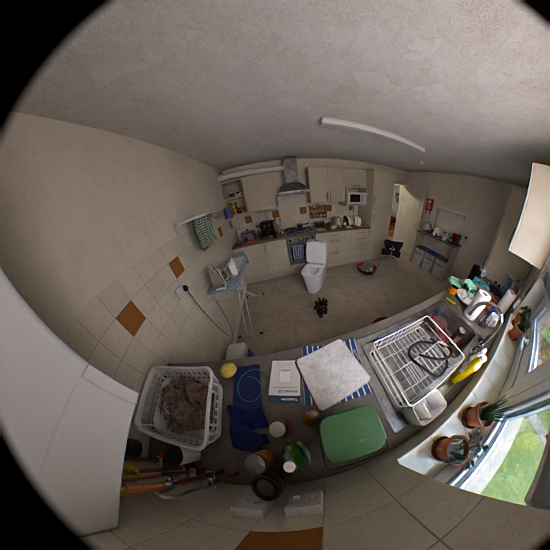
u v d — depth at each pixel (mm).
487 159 493
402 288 2336
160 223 626
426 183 2249
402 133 823
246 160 1637
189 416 275
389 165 2319
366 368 554
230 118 519
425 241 2871
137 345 340
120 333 255
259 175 1864
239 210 2159
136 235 414
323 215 2877
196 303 1030
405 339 650
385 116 605
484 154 455
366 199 2545
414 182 2560
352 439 229
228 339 1464
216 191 1639
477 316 630
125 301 326
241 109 459
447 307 786
